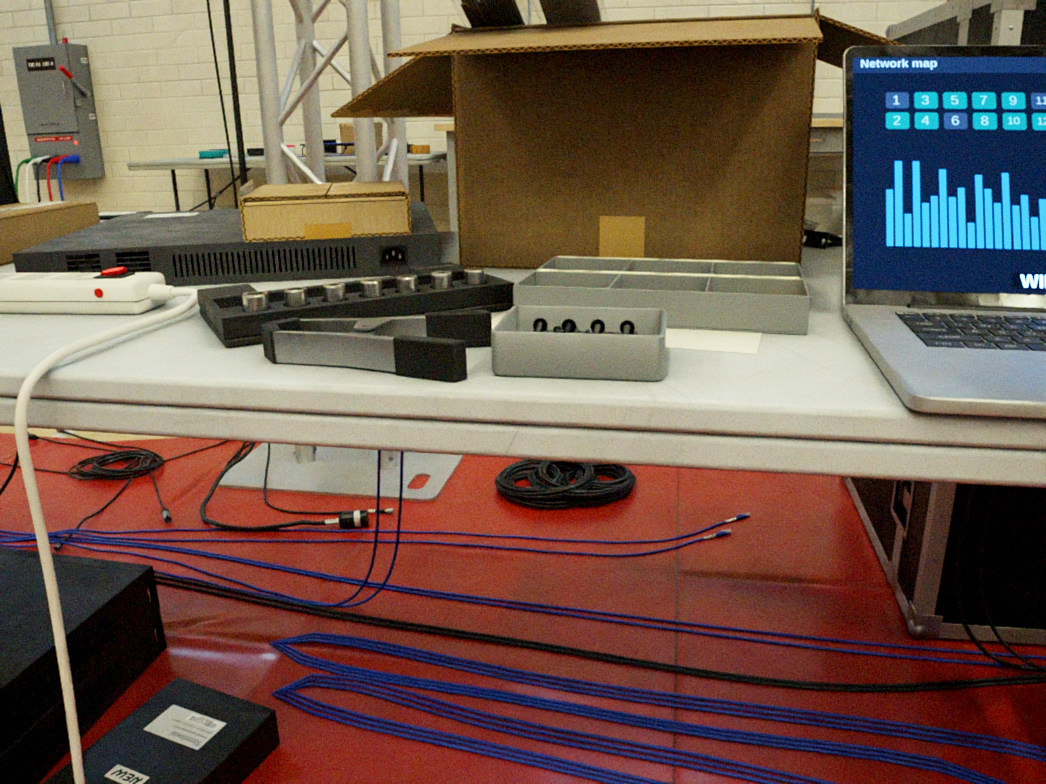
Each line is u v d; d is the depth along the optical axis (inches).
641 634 58.88
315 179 79.55
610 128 33.23
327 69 200.10
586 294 25.70
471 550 71.05
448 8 190.62
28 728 44.99
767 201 32.40
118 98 212.20
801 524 74.33
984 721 49.06
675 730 49.11
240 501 81.01
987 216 26.08
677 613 61.31
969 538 54.39
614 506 78.67
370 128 76.84
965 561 54.93
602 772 46.23
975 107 26.79
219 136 210.38
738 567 67.44
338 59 198.87
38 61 204.27
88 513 78.77
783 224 32.49
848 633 58.28
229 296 26.89
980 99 26.80
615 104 32.89
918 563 57.10
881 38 29.85
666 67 31.93
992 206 26.10
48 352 24.09
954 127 26.80
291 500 81.09
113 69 210.00
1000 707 50.19
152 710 47.83
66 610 50.31
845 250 26.78
